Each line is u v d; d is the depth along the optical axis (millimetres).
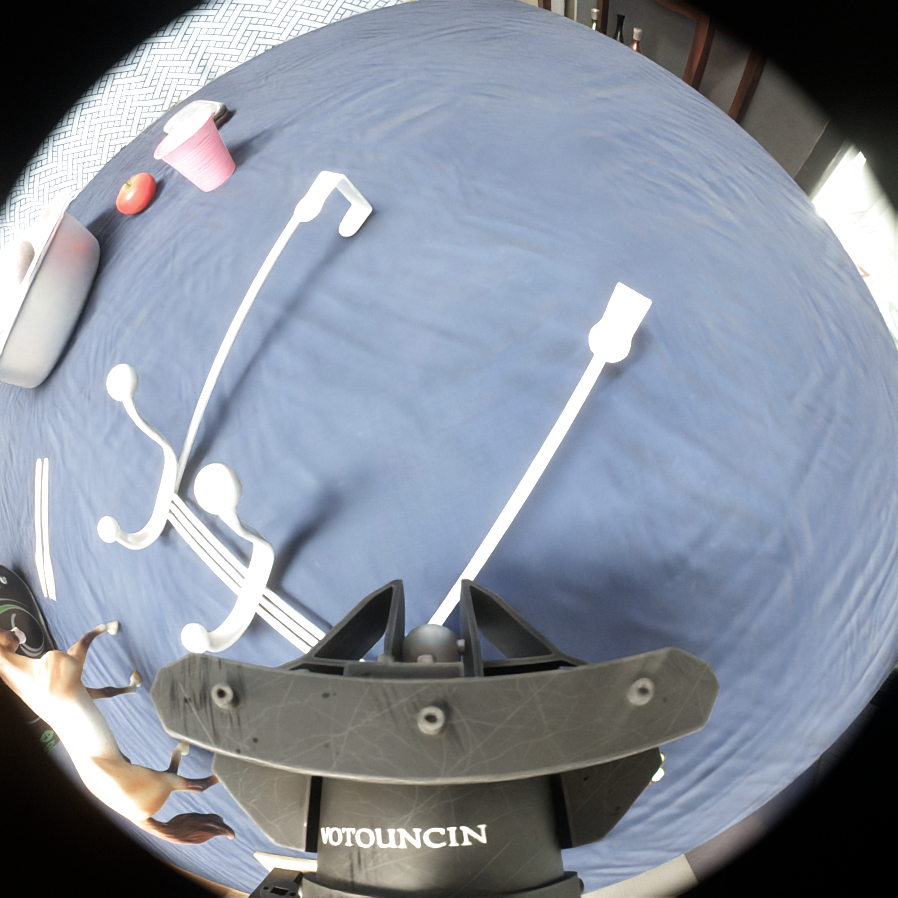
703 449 193
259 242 258
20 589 223
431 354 221
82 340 283
